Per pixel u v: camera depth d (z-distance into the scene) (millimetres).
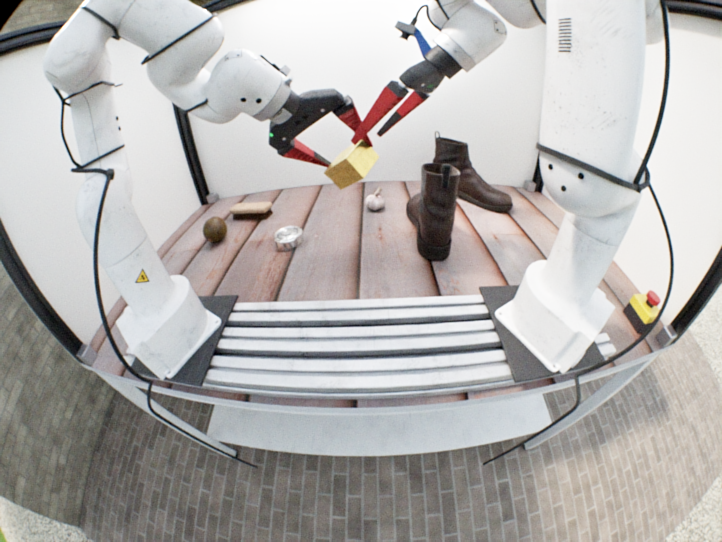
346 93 685
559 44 88
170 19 103
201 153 769
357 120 371
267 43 530
